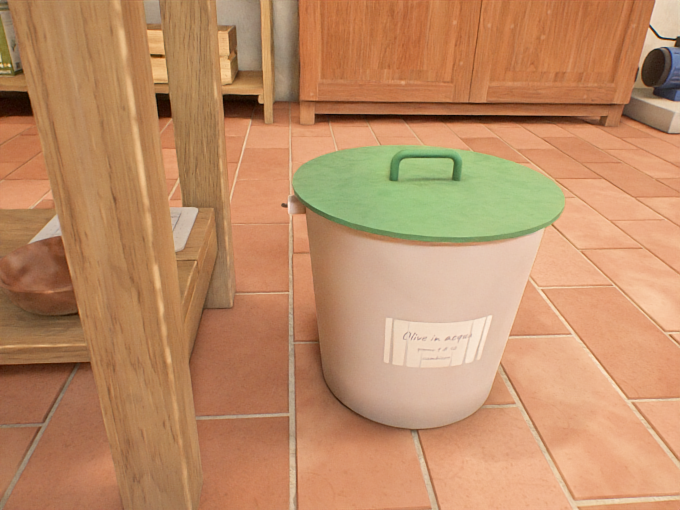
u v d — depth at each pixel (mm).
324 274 576
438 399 595
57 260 557
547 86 1886
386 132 1841
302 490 546
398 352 560
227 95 2227
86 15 302
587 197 1326
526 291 914
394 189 568
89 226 358
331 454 588
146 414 434
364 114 2077
